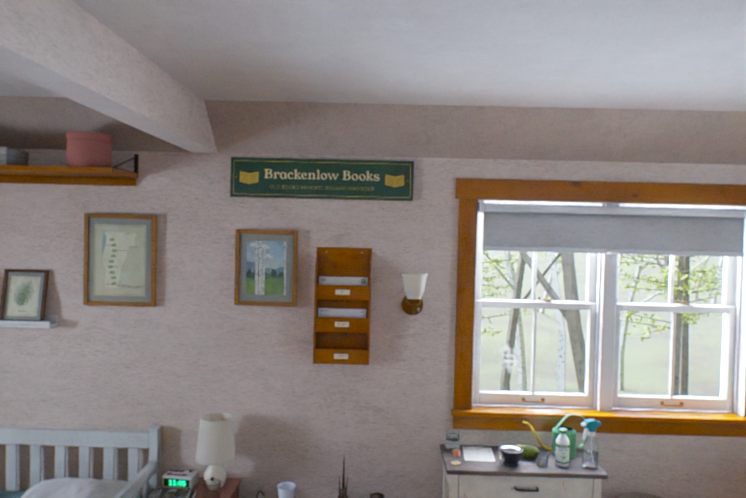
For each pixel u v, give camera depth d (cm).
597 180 301.4
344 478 286.2
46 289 304.2
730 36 175.6
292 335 305.8
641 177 301.0
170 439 308.1
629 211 298.8
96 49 173.8
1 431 303.8
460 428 304.1
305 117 284.4
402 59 206.4
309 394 306.4
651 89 239.1
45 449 309.2
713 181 300.5
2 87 262.6
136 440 302.9
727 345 310.9
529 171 301.8
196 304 306.1
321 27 176.3
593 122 282.0
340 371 305.9
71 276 306.7
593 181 299.3
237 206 304.4
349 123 286.5
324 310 303.7
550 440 305.2
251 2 158.4
